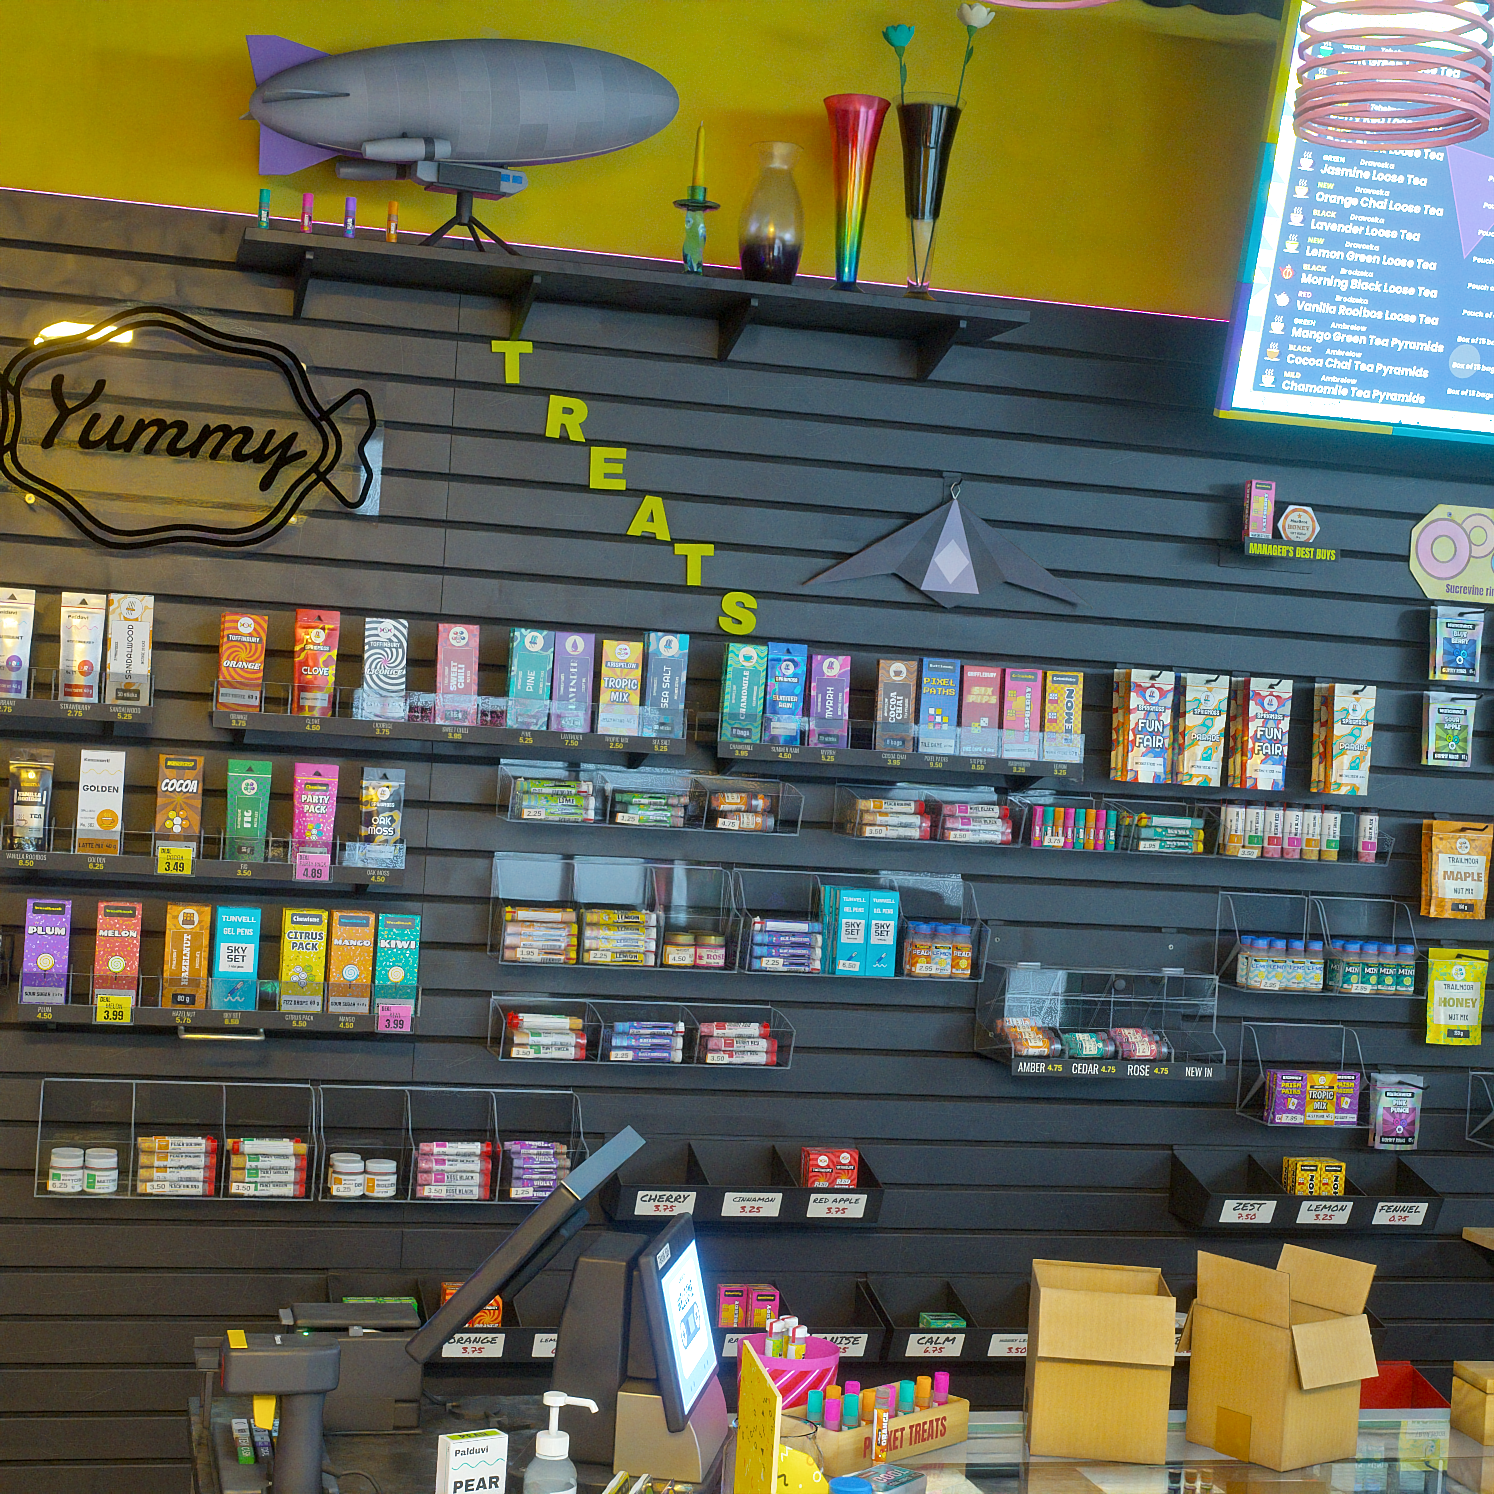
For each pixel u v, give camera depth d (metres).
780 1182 4.234
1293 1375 2.818
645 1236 2.724
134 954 3.870
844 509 4.325
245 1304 4.084
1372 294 4.155
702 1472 2.567
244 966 3.911
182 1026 3.897
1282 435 4.506
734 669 4.095
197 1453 2.634
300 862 3.922
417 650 4.133
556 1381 2.607
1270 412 4.172
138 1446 4.047
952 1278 4.379
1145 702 4.322
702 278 3.983
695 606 4.247
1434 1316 4.614
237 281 4.051
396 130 3.889
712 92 4.258
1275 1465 2.819
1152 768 4.320
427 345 4.128
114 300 4.020
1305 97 2.203
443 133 3.912
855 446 4.311
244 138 4.069
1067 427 4.405
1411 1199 4.411
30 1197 3.998
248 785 3.914
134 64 4.024
